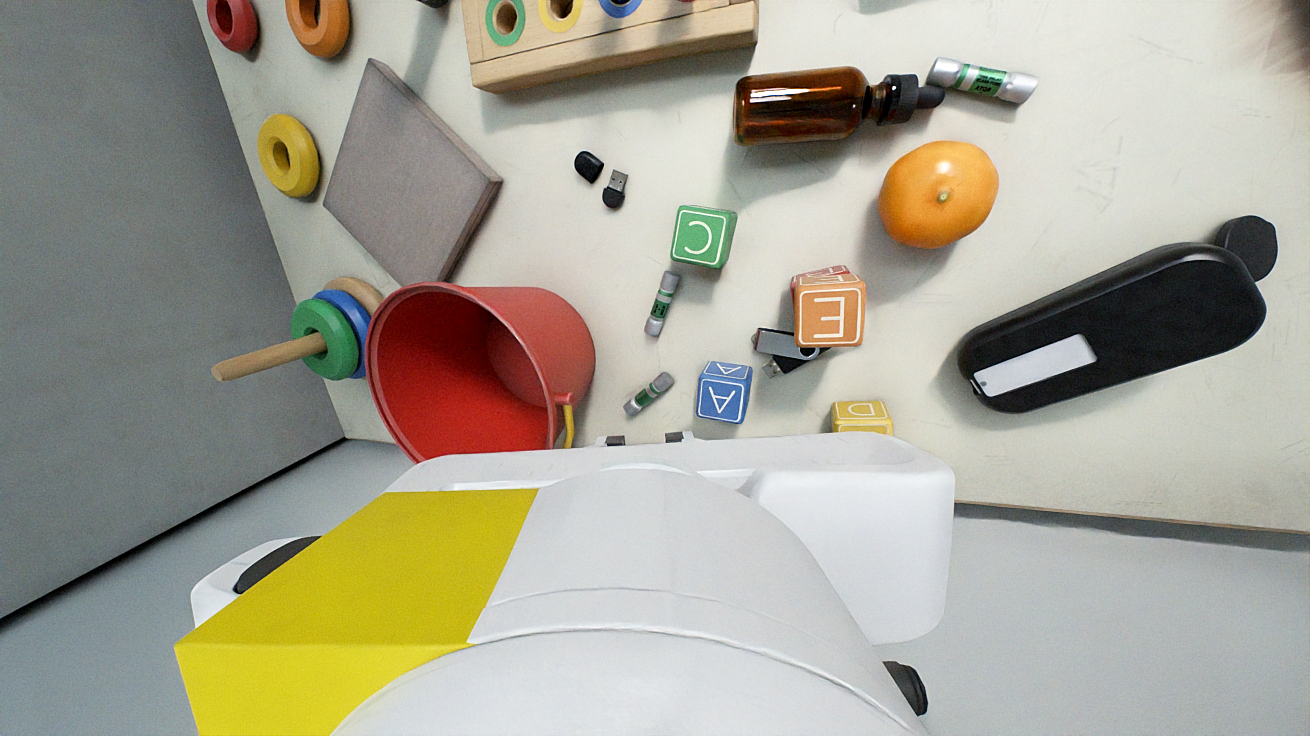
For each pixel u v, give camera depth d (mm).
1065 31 217
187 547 457
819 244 300
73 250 397
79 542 406
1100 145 228
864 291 236
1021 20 221
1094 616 260
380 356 342
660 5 257
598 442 226
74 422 402
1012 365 260
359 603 52
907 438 325
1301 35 186
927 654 255
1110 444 276
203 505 501
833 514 114
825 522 115
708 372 333
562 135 338
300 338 438
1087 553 305
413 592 54
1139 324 218
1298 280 216
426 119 354
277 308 573
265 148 432
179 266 474
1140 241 235
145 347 449
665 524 64
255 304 548
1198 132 211
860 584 117
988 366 266
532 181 362
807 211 295
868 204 280
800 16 257
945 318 287
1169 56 205
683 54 282
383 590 55
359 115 377
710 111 294
